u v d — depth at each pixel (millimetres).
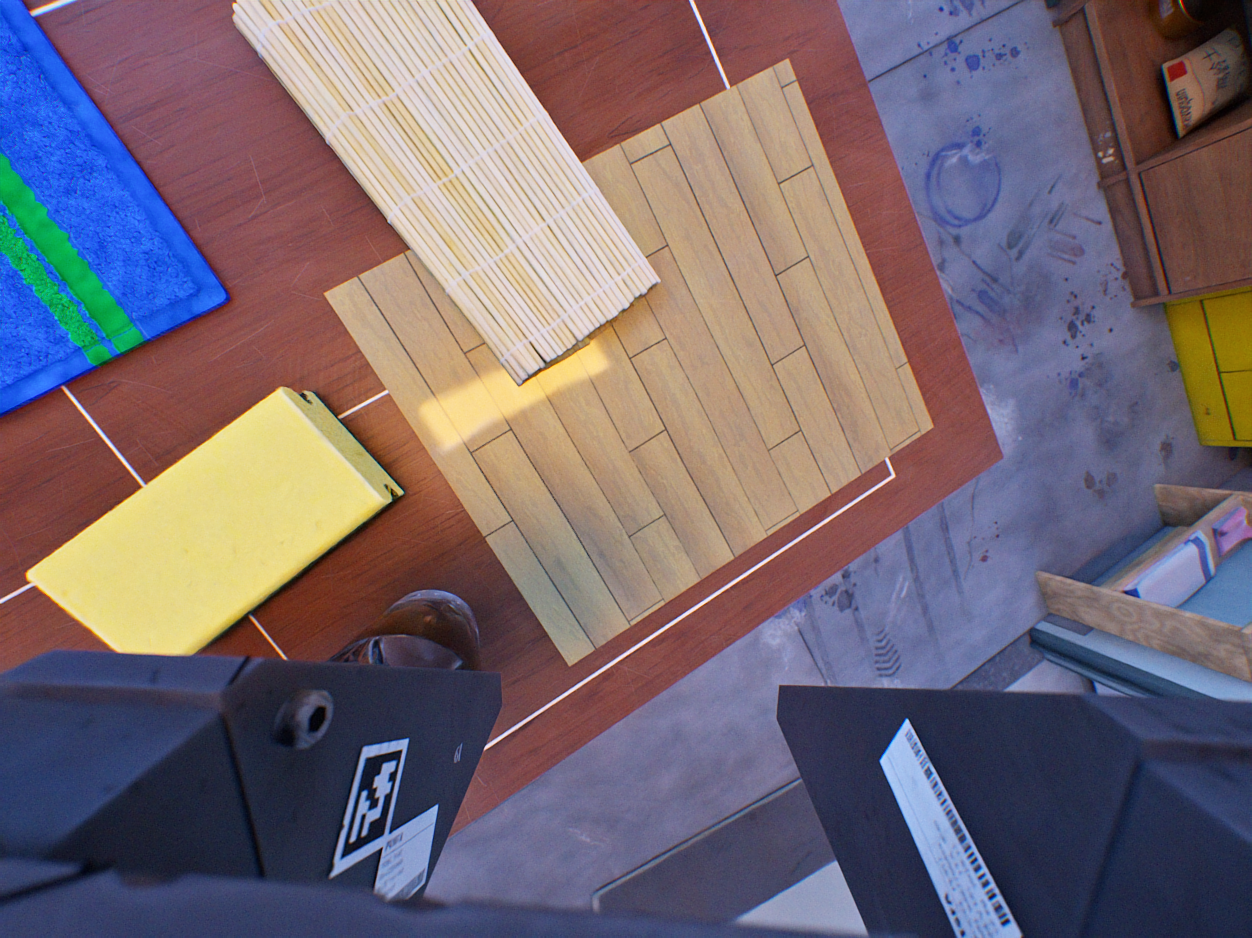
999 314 1380
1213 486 1654
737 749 1362
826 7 296
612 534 305
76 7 221
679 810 1344
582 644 310
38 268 226
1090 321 1453
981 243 1339
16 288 225
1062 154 1362
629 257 274
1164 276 1379
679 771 1329
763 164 298
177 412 248
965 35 1254
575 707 315
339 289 256
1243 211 1185
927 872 58
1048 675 1591
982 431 360
